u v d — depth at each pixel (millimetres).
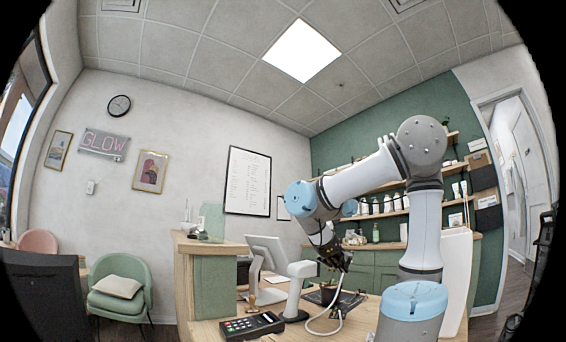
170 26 914
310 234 424
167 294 1163
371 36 1016
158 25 864
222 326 314
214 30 1062
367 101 1879
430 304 89
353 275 1451
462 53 687
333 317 395
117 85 1202
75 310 279
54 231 582
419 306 95
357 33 1028
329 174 2087
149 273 963
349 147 2182
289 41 1208
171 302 1156
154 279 1140
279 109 2191
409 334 87
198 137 1735
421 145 157
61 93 645
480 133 770
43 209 520
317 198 269
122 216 1114
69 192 785
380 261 1263
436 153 145
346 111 2131
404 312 104
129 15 628
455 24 453
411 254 208
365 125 2005
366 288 1291
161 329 910
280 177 2294
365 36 1037
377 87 1616
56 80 483
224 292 422
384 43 1047
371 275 1291
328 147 2503
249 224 1868
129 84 1299
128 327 721
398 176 193
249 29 1090
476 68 650
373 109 1917
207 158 1751
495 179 598
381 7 709
